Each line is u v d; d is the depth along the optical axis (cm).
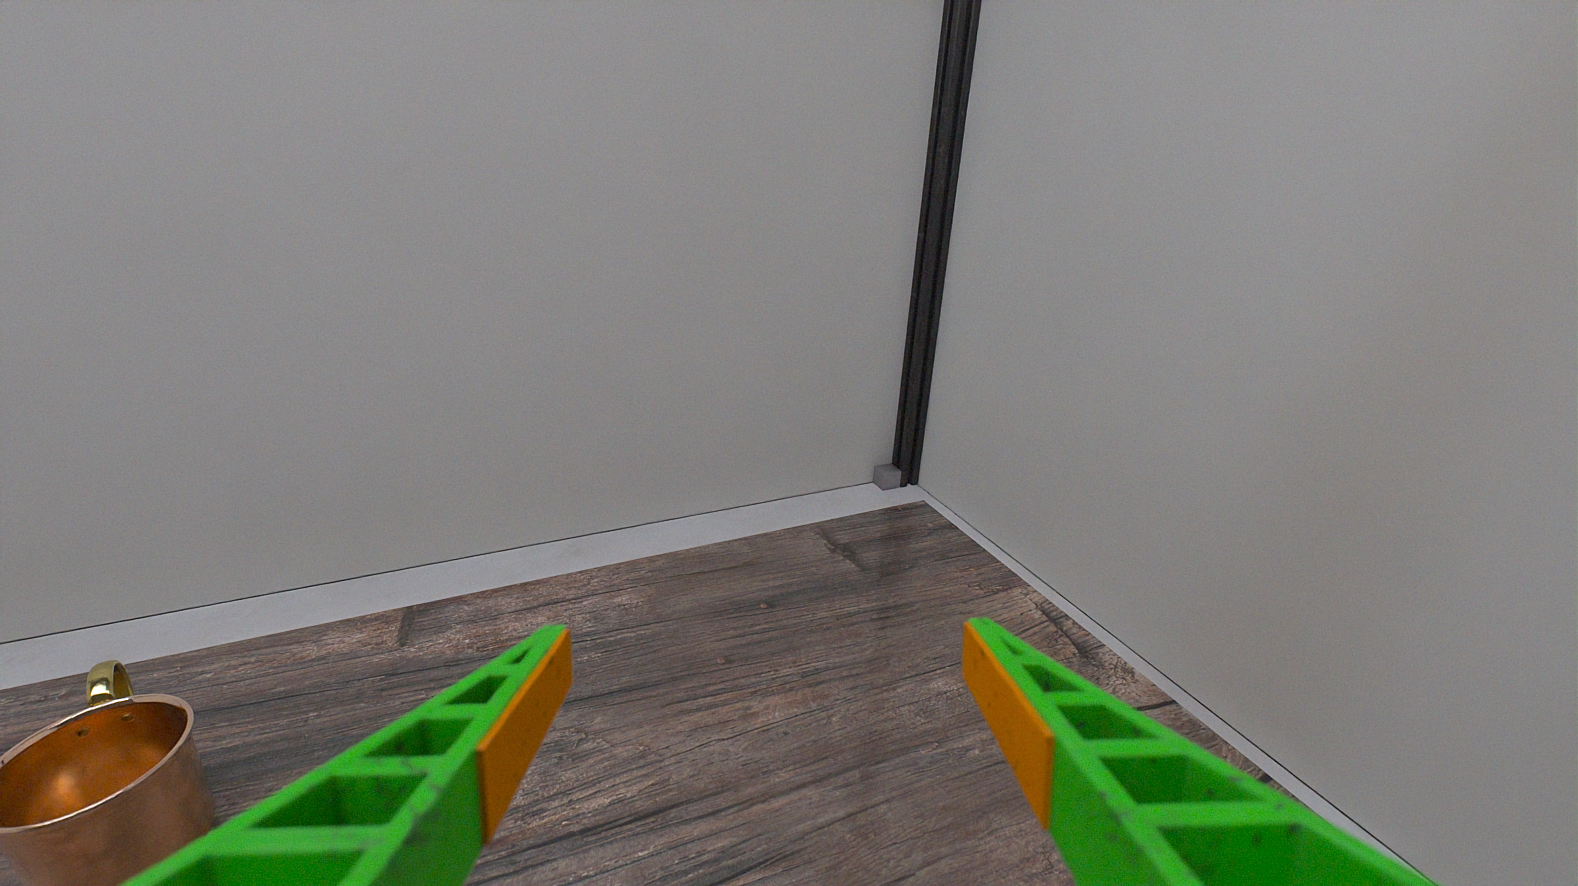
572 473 74.2
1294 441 48.3
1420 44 39.4
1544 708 37.9
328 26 52.1
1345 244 44.0
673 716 53.2
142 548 59.5
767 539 78.1
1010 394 74.5
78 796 41.2
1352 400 44.7
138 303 53.3
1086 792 8.3
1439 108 39.0
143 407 55.8
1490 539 39.2
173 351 55.3
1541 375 36.5
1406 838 44.8
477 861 41.9
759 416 81.9
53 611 58.3
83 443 55.0
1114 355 61.4
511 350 66.7
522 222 63.0
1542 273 36.0
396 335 61.9
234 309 56.1
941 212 79.6
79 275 51.2
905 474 91.8
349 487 64.9
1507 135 36.6
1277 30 46.2
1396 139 41.0
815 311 79.9
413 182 58.2
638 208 67.0
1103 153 60.0
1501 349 37.8
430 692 54.4
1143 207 57.0
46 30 46.0
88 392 54.0
